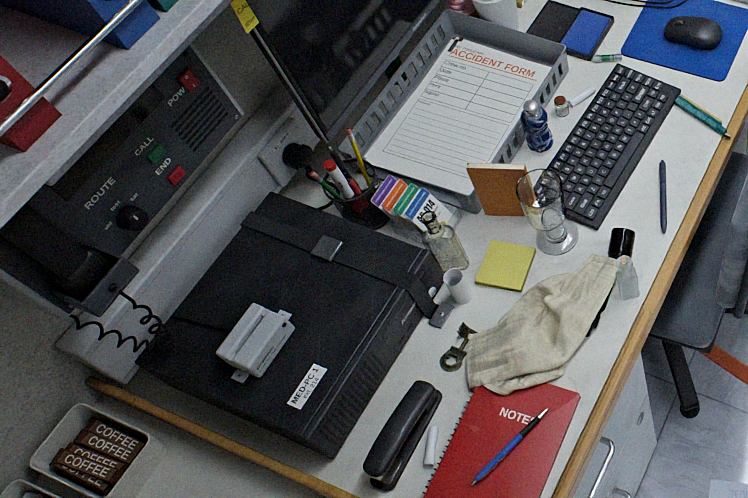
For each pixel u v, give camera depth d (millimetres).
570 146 1459
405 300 1239
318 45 1193
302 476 1134
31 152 757
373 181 1333
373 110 1468
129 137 1033
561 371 1255
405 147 1463
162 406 1237
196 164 1144
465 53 1581
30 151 758
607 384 1253
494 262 1353
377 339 1199
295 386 1152
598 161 1447
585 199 1407
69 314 1035
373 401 1240
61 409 1188
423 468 1188
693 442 1942
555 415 1216
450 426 1220
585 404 1237
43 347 1131
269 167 1346
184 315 1210
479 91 1531
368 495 1168
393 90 1505
